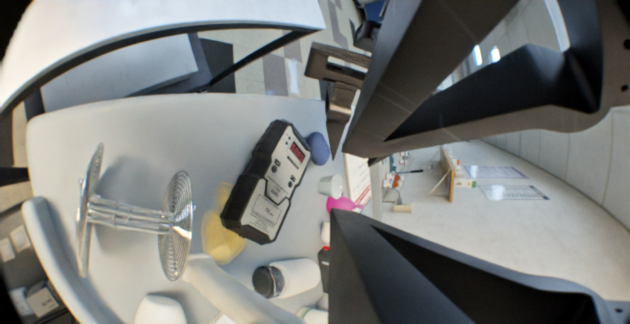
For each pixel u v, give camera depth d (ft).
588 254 0.821
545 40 2.526
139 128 0.365
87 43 0.248
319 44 0.478
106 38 0.317
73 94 0.845
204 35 3.160
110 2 0.255
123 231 0.319
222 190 0.613
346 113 0.507
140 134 0.369
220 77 2.720
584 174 1.947
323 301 1.151
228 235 0.630
